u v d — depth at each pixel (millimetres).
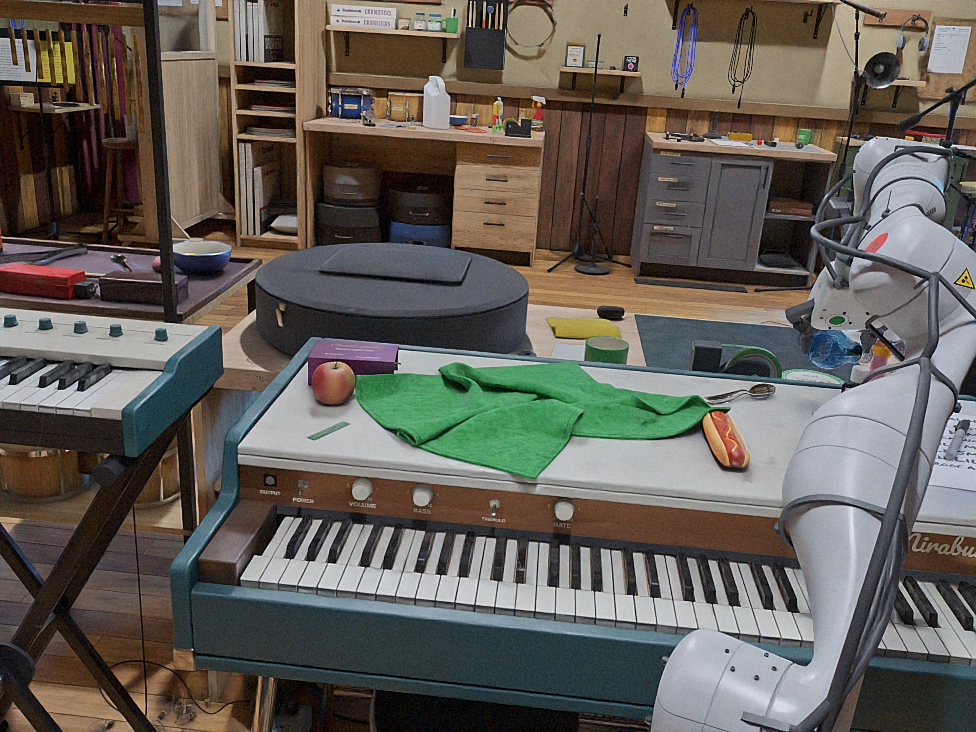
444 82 5857
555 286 5291
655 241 5544
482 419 1193
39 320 1307
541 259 5928
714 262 5547
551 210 6129
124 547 2411
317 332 1609
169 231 1713
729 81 5646
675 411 1318
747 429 1281
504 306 1699
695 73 5740
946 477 1168
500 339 1706
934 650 990
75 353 1233
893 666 971
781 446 1232
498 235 5625
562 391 1312
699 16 5622
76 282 1886
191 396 1275
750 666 521
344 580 1045
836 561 563
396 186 5855
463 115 5963
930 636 1014
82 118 6052
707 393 1406
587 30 5712
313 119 5710
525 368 1452
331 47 5894
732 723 501
